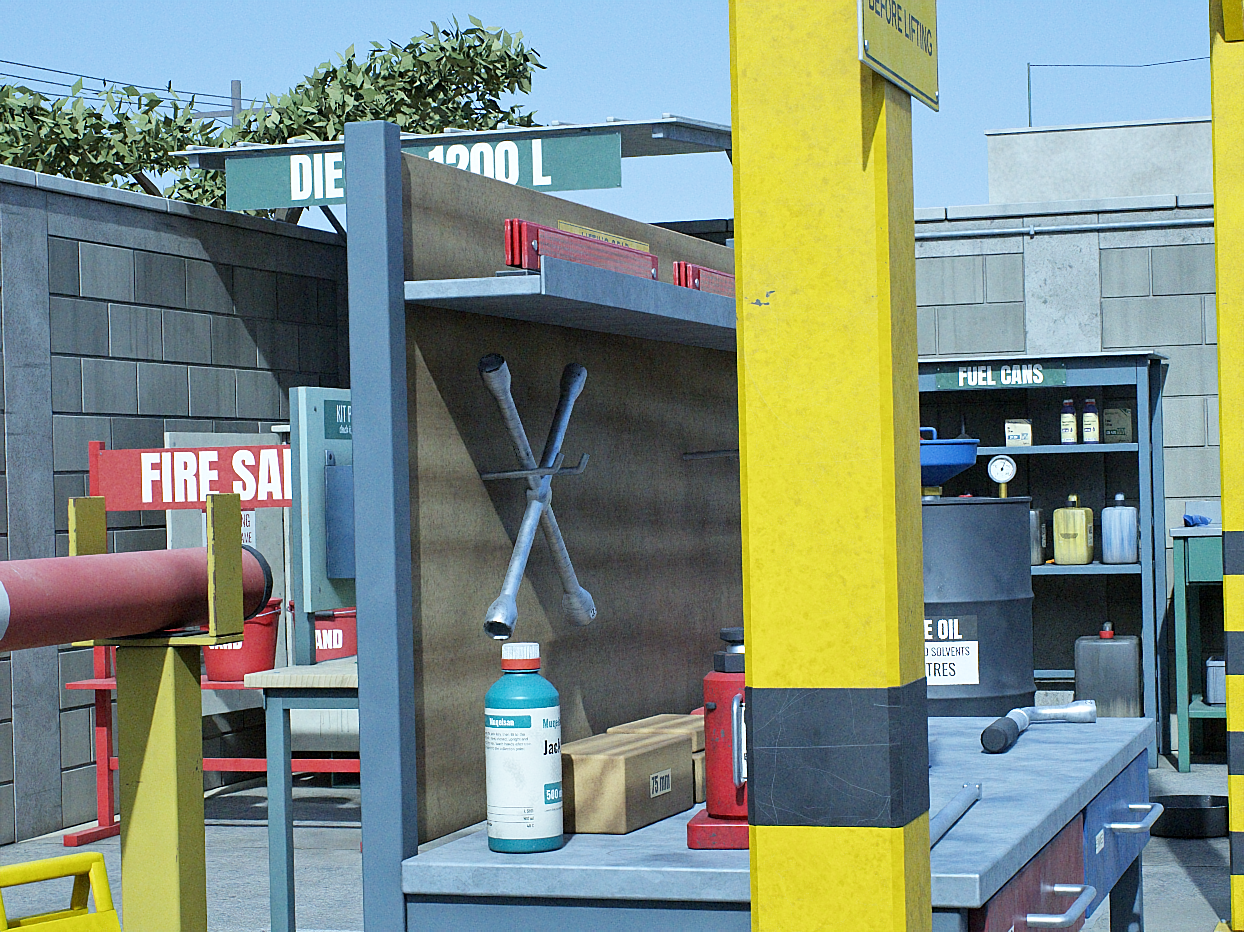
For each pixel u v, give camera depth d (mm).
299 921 6852
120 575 2329
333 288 11077
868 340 1973
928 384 10077
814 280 1985
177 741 2430
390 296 2346
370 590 2349
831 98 1980
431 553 2453
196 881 2460
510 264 2457
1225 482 6295
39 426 8730
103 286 9171
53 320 8838
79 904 3887
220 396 10028
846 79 1977
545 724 2360
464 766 2522
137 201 9383
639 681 3073
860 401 1975
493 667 2605
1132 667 9962
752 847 2007
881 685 1972
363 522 2351
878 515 1972
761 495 1998
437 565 2467
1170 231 10371
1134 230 10413
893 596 1974
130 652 2438
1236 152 6282
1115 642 9980
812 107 1985
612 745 2555
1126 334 10426
